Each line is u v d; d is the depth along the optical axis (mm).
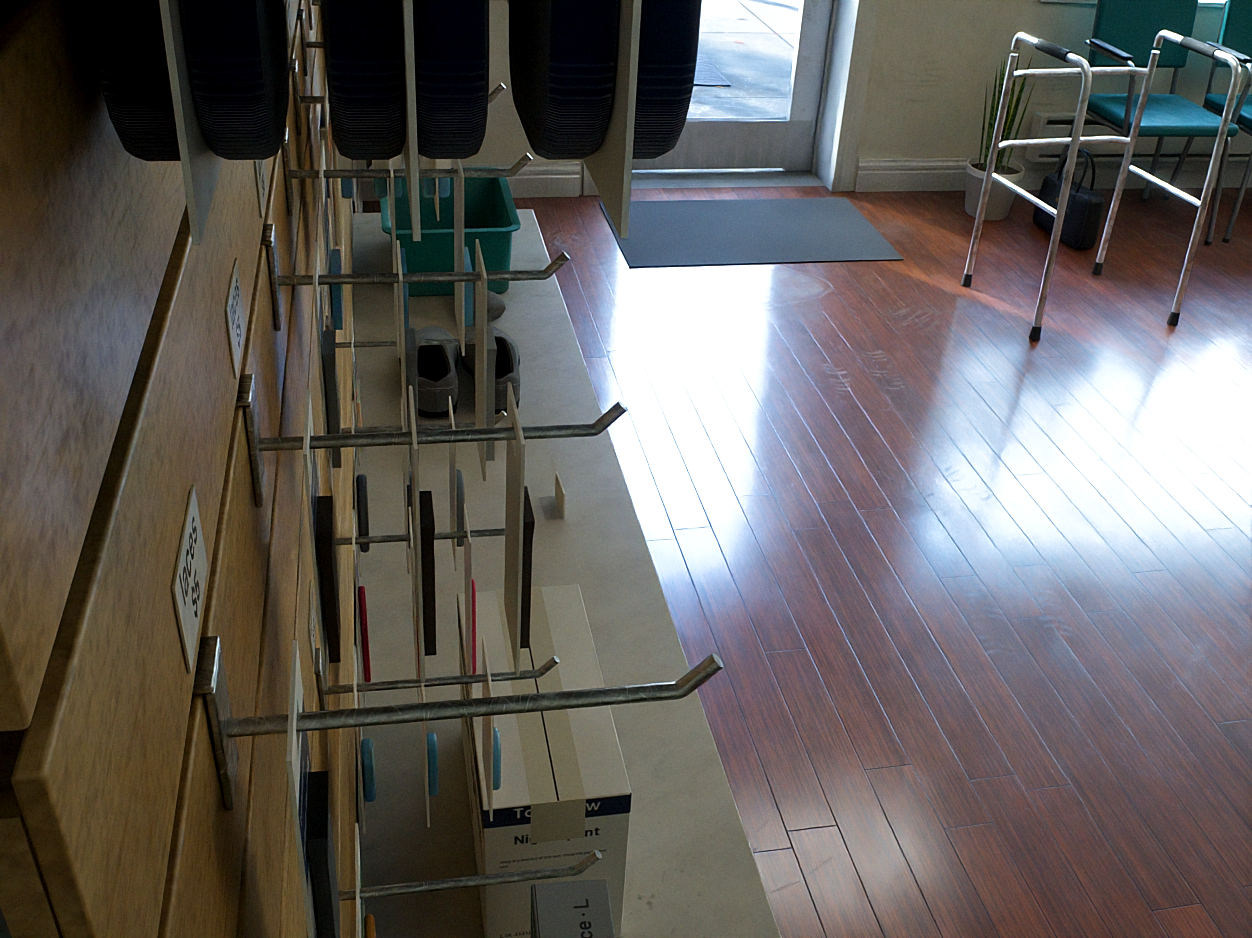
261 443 523
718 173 5049
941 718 2407
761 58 6690
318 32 1433
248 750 454
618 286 4050
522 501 534
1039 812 2212
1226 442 3388
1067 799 2242
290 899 562
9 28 217
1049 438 3354
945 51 4713
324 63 1561
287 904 548
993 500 3078
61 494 223
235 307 490
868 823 2172
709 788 1345
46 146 226
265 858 482
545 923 929
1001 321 3978
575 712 1150
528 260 2537
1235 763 2339
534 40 269
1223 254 4594
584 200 4706
